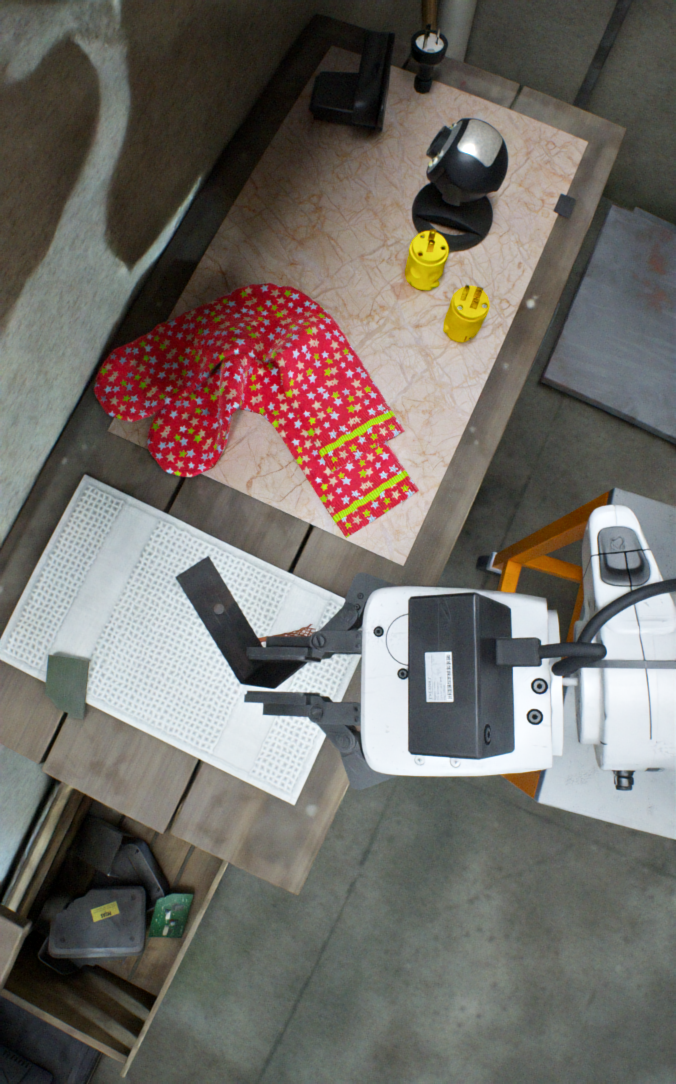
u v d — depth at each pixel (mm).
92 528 619
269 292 648
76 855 1224
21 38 358
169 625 605
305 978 1239
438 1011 1226
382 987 1235
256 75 668
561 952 1241
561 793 685
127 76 475
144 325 653
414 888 1264
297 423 627
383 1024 1223
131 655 601
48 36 378
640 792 684
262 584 610
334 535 620
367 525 620
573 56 1173
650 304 1364
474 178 559
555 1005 1225
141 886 1215
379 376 642
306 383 625
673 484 1383
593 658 242
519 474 1388
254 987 1236
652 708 268
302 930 1253
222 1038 1220
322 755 590
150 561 614
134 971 1241
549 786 686
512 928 1250
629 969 1234
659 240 1388
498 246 663
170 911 1203
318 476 619
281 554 617
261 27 624
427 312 652
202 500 625
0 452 555
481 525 1372
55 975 1136
